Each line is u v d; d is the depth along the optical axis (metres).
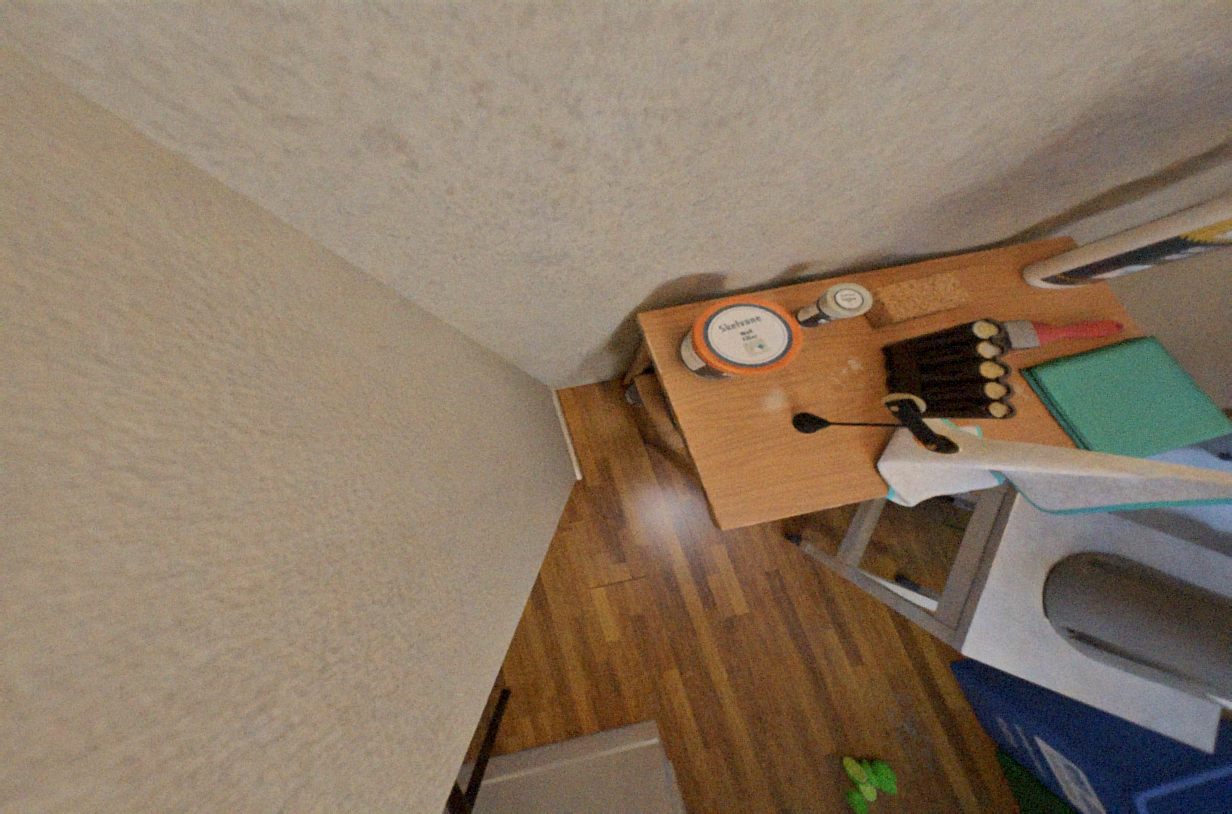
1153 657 0.375
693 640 0.818
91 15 0.076
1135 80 0.163
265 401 0.111
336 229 0.158
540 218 0.180
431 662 0.146
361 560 0.128
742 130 0.146
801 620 0.829
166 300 0.093
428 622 0.152
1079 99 0.168
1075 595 0.433
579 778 0.689
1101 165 0.244
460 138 0.124
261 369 0.114
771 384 0.332
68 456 0.067
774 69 0.121
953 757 0.768
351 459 0.140
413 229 0.169
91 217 0.083
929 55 0.127
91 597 0.064
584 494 0.893
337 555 0.119
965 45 0.126
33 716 0.055
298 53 0.090
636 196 0.177
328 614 0.109
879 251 0.337
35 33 0.077
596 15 0.094
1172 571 0.465
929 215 0.273
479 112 0.115
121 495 0.073
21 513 0.060
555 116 0.122
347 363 0.157
